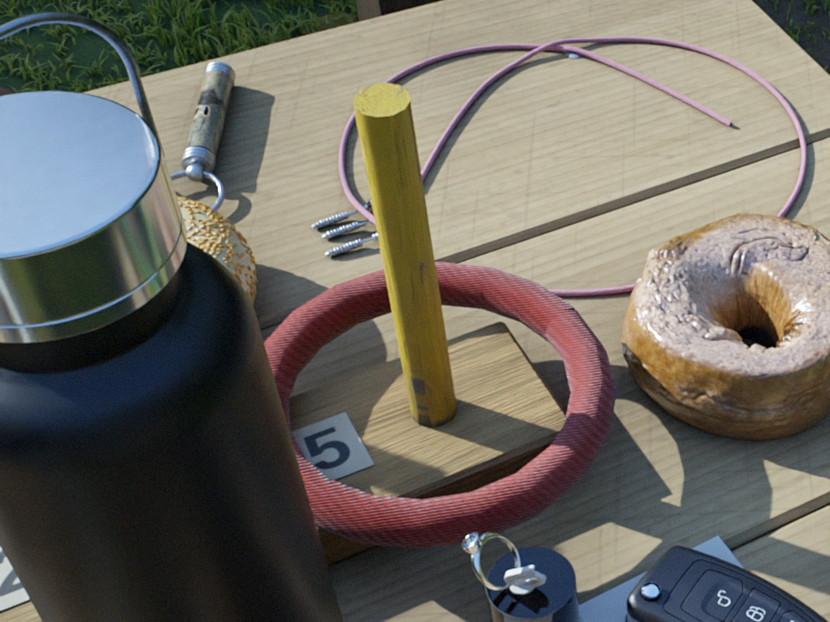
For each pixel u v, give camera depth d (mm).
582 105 738
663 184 701
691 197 696
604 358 570
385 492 534
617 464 580
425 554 543
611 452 584
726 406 575
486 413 564
